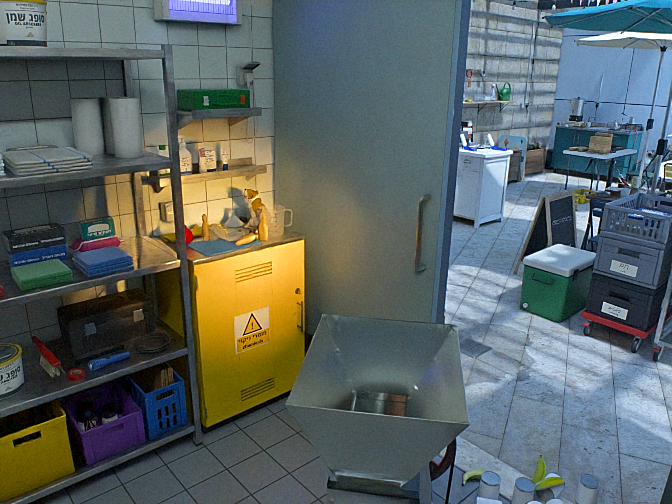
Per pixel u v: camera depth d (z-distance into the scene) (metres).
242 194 2.829
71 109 2.084
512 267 4.882
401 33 2.045
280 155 2.810
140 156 2.142
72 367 2.135
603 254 3.398
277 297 2.594
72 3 2.064
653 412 2.769
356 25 2.213
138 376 2.554
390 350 1.436
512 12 8.460
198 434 2.469
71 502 2.127
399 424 1.033
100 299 2.325
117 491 2.195
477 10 7.862
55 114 2.130
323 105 2.472
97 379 2.067
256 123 2.775
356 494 1.134
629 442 2.537
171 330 2.463
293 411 1.062
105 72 2.217
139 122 2.113
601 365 3.232
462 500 2.185
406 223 2.228
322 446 1.107
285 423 2.662
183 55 2.422
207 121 2.588
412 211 2.189
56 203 2.220
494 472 2.189
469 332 3.637
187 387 2.580
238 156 2.754
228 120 2.662
